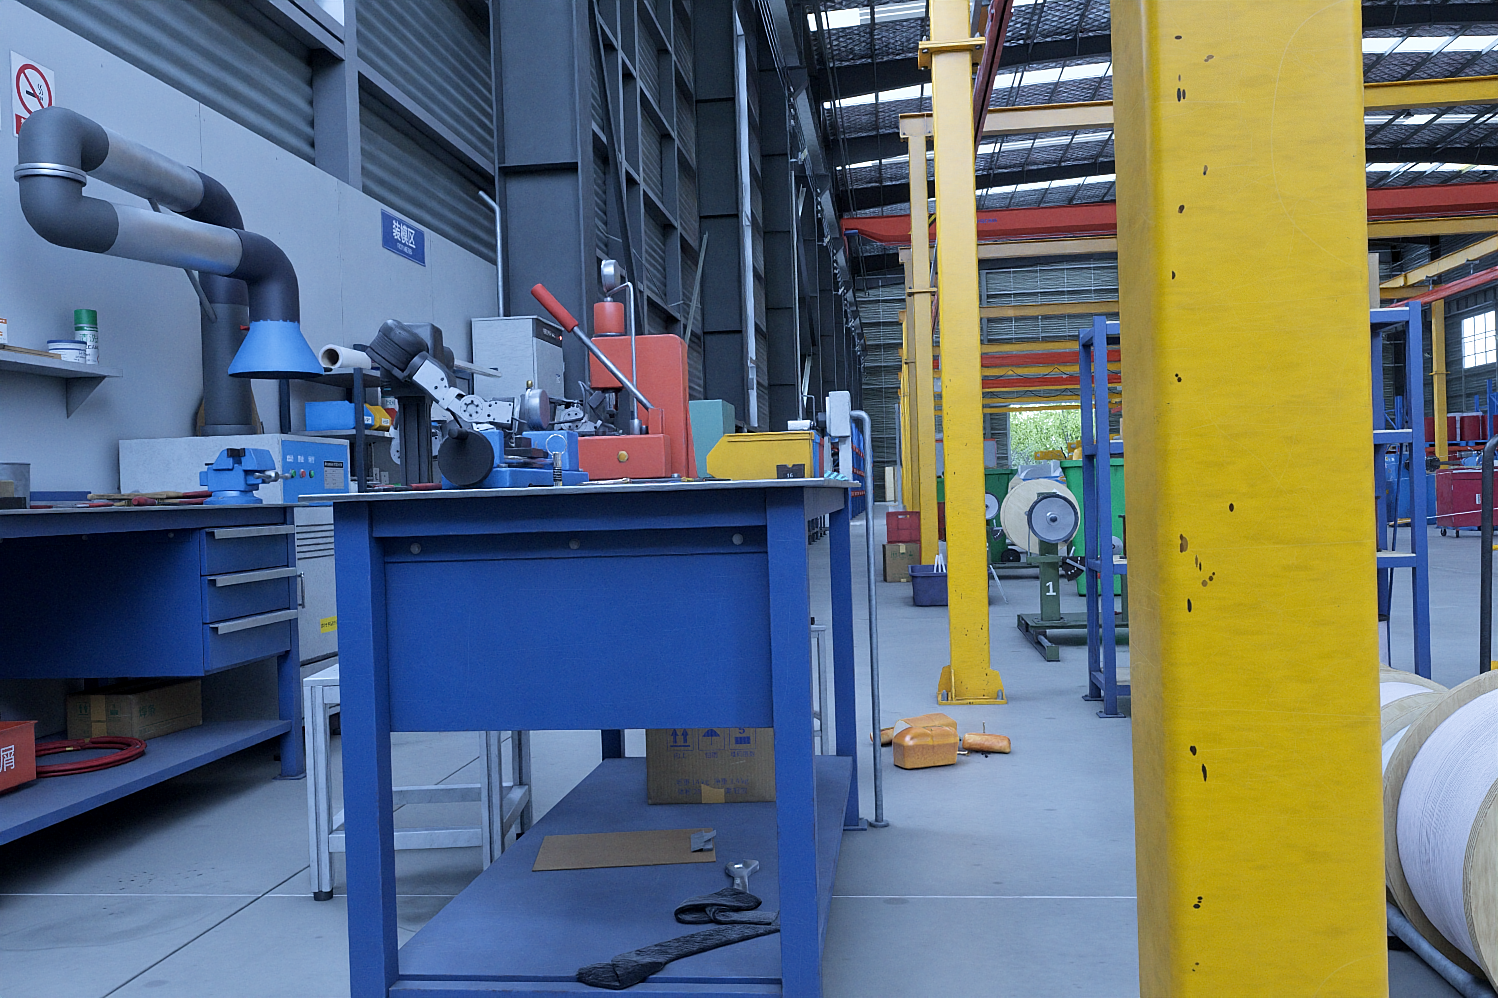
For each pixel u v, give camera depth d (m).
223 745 3.516
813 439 1.955
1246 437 0.888
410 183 7.542
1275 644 0.888
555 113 8.656
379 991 1.711
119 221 3.599
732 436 1.929
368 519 1.705
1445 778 1.788
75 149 3.479
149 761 3.323
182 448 4.176
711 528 1.704
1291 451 0.885
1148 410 0.923
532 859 2.299
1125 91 0.973
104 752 3.470
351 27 6.307
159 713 3.686
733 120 17.559
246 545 3.642
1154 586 0.922
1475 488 15.648
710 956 1.787
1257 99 0.884
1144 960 1.009
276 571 3.755
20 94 3.833
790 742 1.645
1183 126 0.889
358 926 1.713
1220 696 0.892
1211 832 0.894
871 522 3.116
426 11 7.887
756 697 1.705
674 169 15.826
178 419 4.629
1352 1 0.877
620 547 1.718
